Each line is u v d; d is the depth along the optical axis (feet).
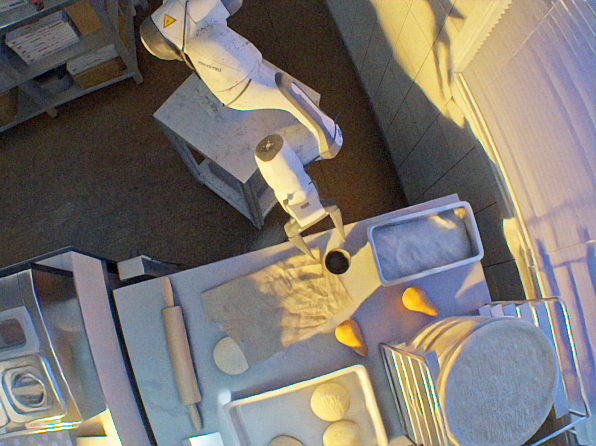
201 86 4.244
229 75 2.310
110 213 6.797
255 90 2.453
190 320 3.651
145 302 3.675
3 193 6.847
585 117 2.341
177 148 5.245
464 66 3.908
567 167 2.714
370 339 3.641
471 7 3.239
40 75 6.282
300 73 7.431
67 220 6.755
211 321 3.647
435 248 3.619
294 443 3.308
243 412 3.470
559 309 3.179
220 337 3.624
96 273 3.559
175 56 2.310
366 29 6.075
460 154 4.504
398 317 3.687
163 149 7.063
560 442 3.298
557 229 3.044
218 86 2.378
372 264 3.790
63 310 2.736
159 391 3.495
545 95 2.758
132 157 7.025
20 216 6.752
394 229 3.650
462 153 4.449
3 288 2.369
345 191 6.945
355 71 7.336
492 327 2.551
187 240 6.722
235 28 7.657
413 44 4.727
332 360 3.596
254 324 3.650
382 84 6.245
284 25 7.686
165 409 3.458
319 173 7.006
